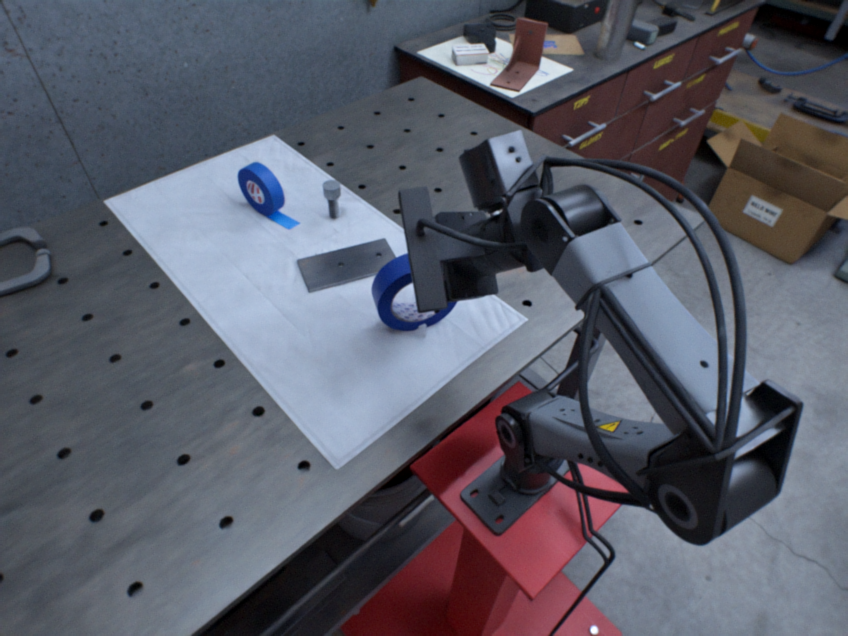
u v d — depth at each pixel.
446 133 1.172
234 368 0.741
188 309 0.813
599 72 1.391
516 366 0.752
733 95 2.817
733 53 1.778
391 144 1.138
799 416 0.393
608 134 1.586
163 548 0.580
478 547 0.910
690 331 0.426
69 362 0.743
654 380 0.388
